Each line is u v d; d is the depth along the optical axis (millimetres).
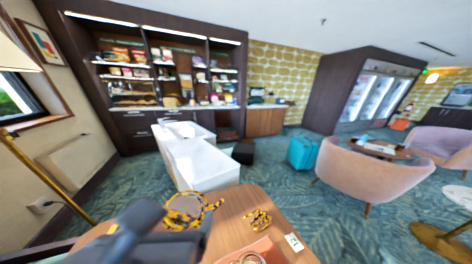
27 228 798
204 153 803
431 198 1401
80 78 1415
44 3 1106
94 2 1199
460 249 925
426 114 4367
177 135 1327
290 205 1251
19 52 449
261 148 2422
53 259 466
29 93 1046
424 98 4723
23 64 440
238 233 423
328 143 1179
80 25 1406
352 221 1119
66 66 1272
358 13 1440
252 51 2399
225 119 2840
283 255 371
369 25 1688
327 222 1102
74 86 1362
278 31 1964
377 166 897
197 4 1390
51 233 900
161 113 1889
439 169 1957
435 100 4524
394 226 1091
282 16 1557
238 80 2153
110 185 1411
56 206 979
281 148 2453
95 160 1321
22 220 784
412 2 1236
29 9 1061
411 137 2038
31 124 905
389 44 2313
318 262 359
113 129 1735
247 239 407
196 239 142
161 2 1380
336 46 2520
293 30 1912
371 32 1881
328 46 2537
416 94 4868
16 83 995
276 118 2759
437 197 1418
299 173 1737
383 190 953
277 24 1753
